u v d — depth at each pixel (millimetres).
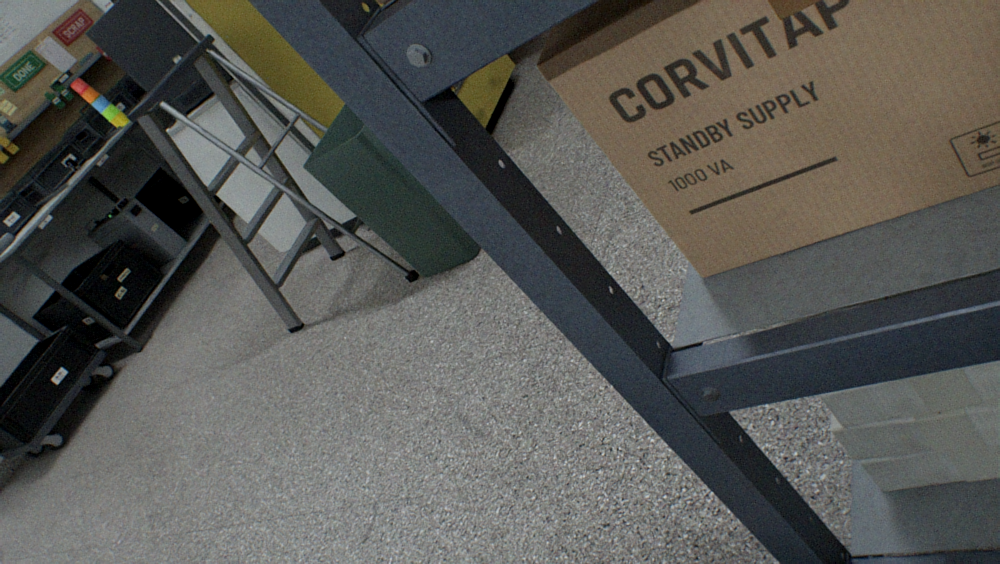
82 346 4388
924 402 811
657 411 752
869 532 909
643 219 2188
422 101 577
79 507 3470
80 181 4531
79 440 4128
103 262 4518
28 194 4783
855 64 587
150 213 4866
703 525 1417
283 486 2462
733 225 721
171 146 2707
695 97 641
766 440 1453
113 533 3048
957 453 848
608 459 1670
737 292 734
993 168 617
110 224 4850
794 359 658
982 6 537
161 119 5793
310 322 3212
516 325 2237
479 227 644
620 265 2112
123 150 5513
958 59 566
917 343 609
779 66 604
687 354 724
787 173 668
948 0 540
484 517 1792
